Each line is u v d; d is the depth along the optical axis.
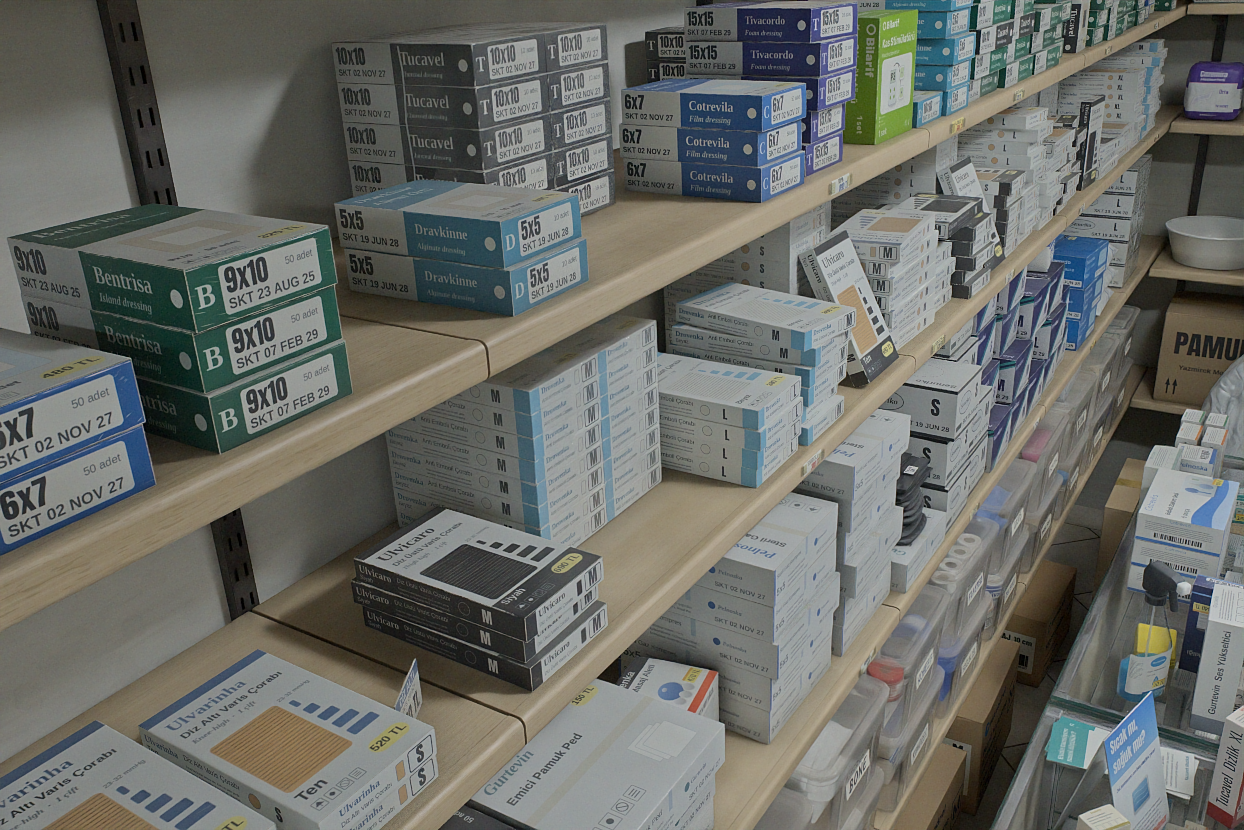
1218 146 3.522
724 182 1.125
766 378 1.279
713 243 1.013
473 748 0.857
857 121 1.374
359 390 0.688
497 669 0.933
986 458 2.162
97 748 0.768
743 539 1.442
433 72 0.946
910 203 1.840
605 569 1.092
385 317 0.822
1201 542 2.109
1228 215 3.576
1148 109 2.988
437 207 0.838
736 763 1.446
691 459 1.270
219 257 0.586
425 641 0.975
